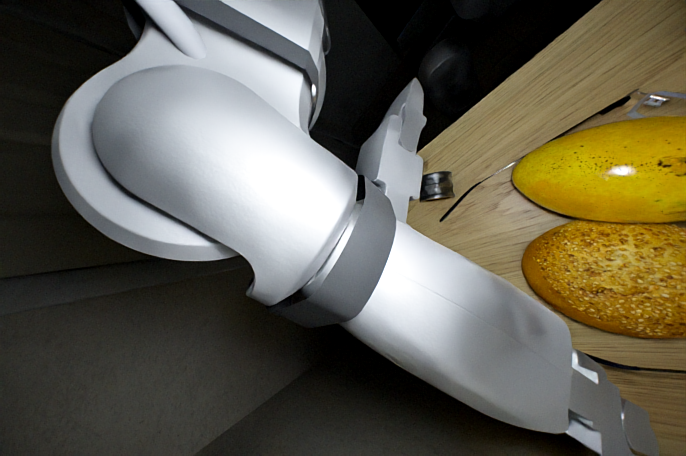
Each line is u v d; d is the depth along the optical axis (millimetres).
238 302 418
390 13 999
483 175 167
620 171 85
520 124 148
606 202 92
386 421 207
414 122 84
